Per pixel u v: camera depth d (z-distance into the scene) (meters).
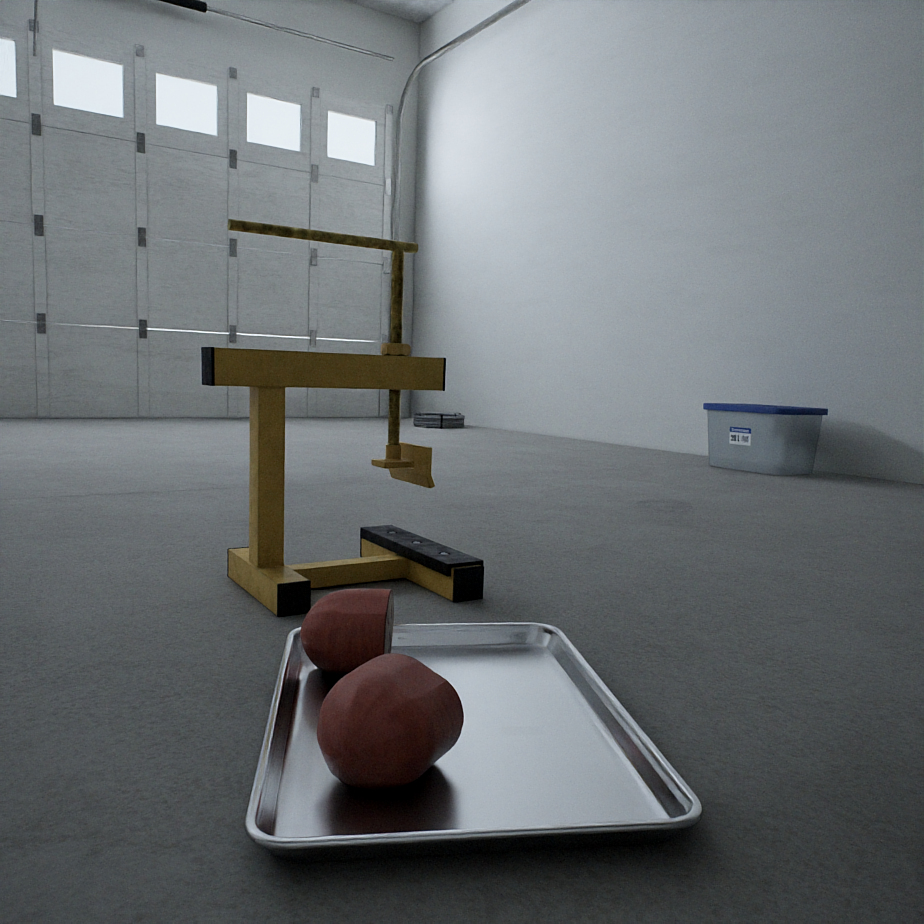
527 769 0.680
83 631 0.992
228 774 0.657
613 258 4.097
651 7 3.825
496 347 4.974
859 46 2.985
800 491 2.537
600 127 4.142
